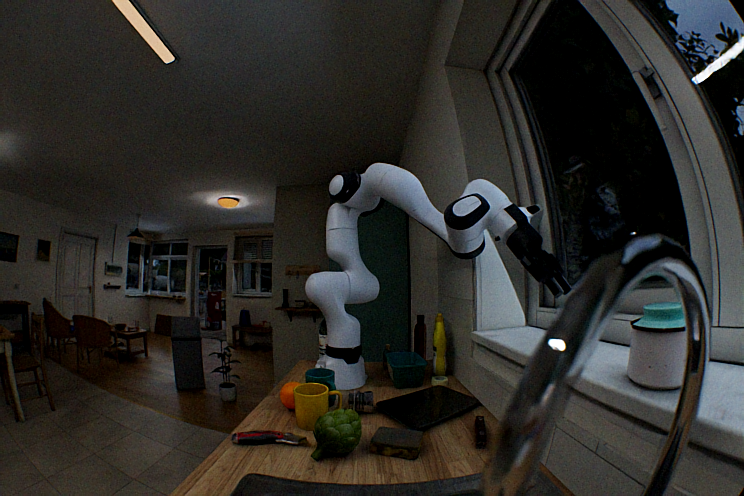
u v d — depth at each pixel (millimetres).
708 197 127
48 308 1759
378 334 1805
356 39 942
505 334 583
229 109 1396
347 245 826
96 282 3304
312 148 2020
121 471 762
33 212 1877
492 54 692
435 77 926
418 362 836
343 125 1702
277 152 2049
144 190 2494
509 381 467
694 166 143
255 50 953
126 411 1440
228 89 1207
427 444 421
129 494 624
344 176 763
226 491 255
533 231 466
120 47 647
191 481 254
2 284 1295
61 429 784
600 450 171
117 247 3906
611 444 163
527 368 79
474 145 745
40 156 1130
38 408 803
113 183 2127
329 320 794
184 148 1773
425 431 474
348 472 344
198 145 1769
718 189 106
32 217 1866
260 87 1238
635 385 163
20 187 1417
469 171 736
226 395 2140
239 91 1242
